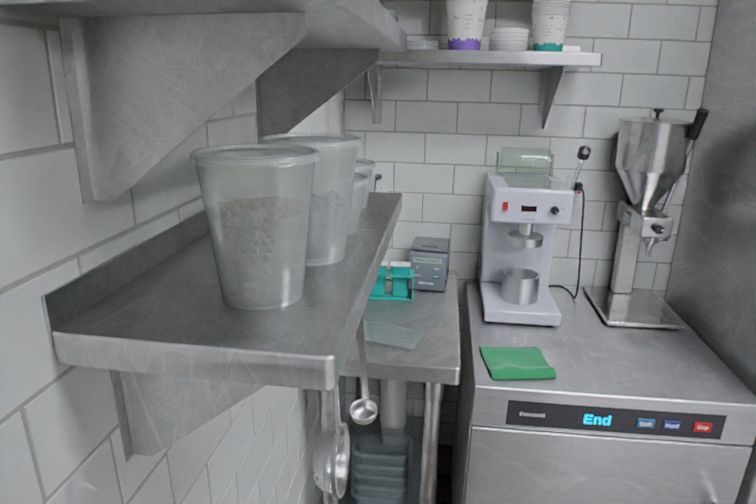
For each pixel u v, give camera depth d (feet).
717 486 4.038
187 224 2.314
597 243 5.881
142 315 1.632
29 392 1.445
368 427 6.503
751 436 3.883
